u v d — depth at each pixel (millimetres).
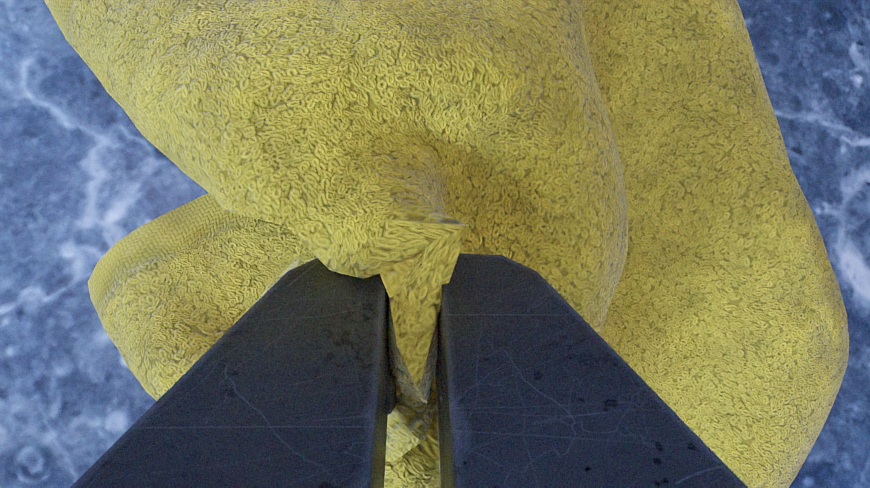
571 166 107
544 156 105
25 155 149
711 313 153
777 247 146
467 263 97
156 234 129
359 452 64
